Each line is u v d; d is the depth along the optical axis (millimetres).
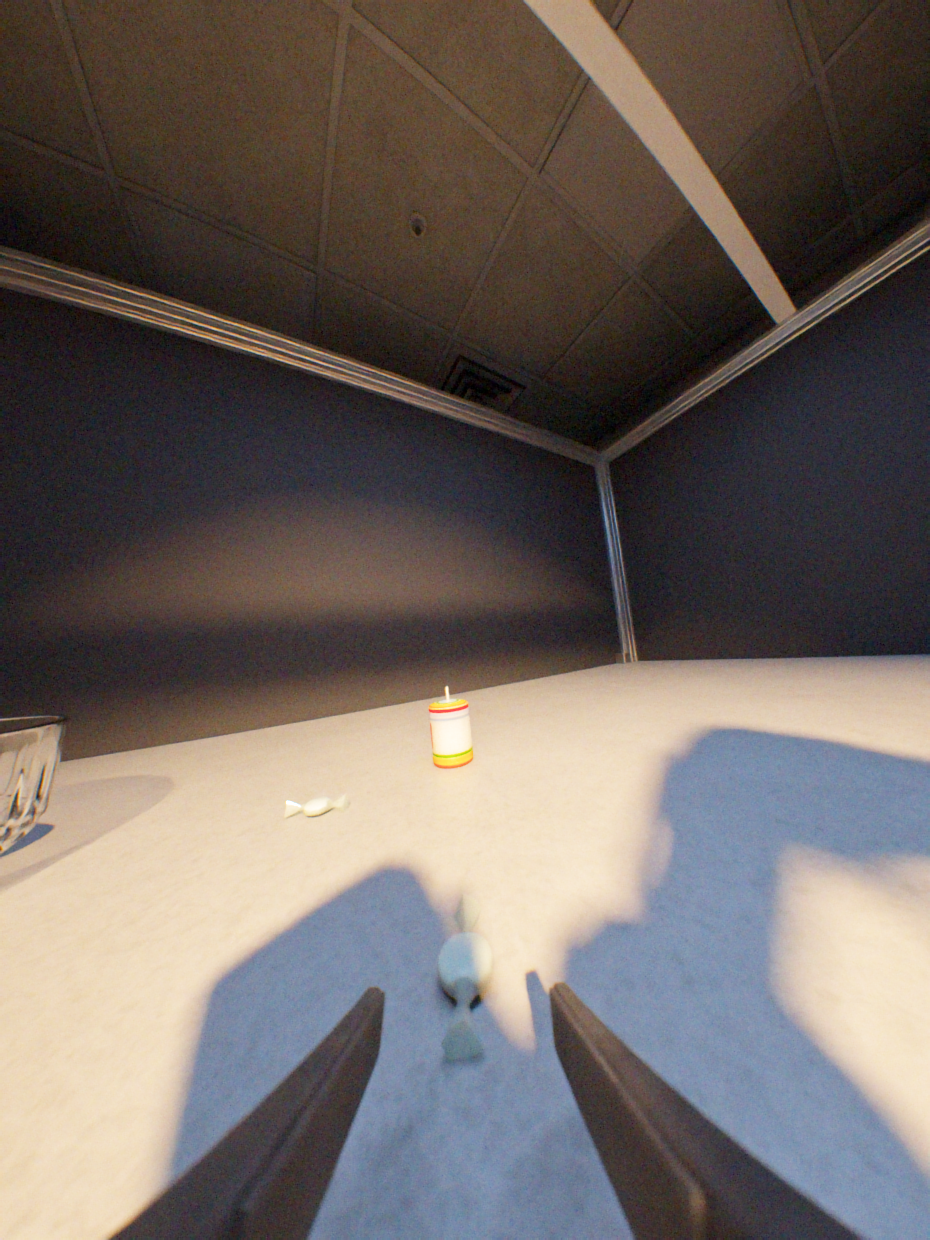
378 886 137
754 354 705
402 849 163
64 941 114
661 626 980
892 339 544
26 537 414
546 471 995
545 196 1002
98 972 100
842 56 717
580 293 1325
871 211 1066
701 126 852
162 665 475
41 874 158
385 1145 58
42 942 113
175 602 493
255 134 800
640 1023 76
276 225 1002
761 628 756
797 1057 64
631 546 1059
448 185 955
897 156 912
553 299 1342
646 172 952
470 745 283
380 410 724
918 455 530
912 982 73
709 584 854
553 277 1254
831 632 646
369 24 651
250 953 107
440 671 717
